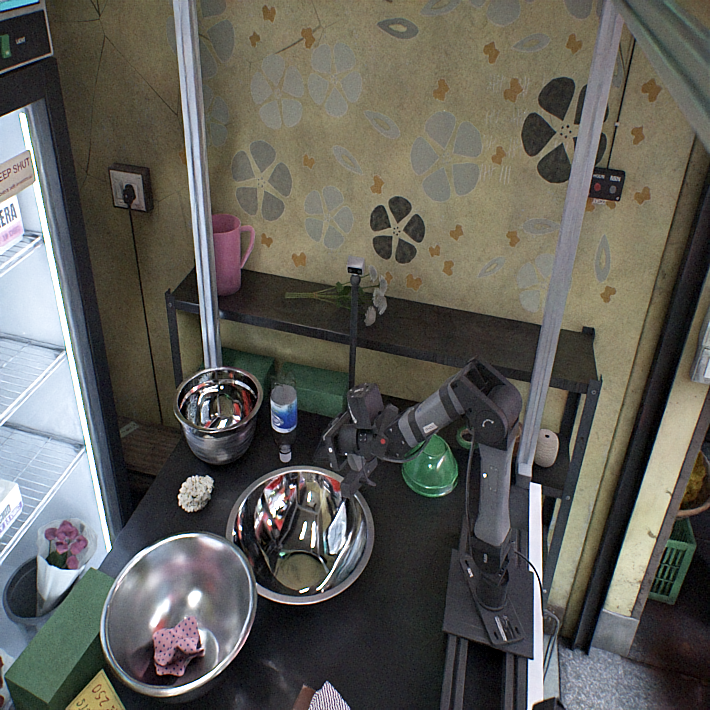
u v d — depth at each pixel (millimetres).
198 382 1686
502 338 1754
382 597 1357
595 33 1474
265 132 1803
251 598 1165
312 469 1477
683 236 1613
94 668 1188
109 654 1086
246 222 1947
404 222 1805
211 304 1704
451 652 1218
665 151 1540
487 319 1828
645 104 1508
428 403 1192
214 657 1235
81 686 1160
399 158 1729
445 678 1178
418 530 1499
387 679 1218
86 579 1266
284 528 1458
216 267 1833
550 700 709
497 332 1777
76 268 1517
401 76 1635
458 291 1850
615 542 2077
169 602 1283
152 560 1253
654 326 1734
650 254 1655
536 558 1452
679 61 623
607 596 2189
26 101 1281
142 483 2278
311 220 1881
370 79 1660
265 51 1704
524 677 1184
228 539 1314
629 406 1858
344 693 1195
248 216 1936
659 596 2445
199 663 1227
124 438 2310
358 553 1349
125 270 2157
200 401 1705
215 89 1789
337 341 1762
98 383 1668
